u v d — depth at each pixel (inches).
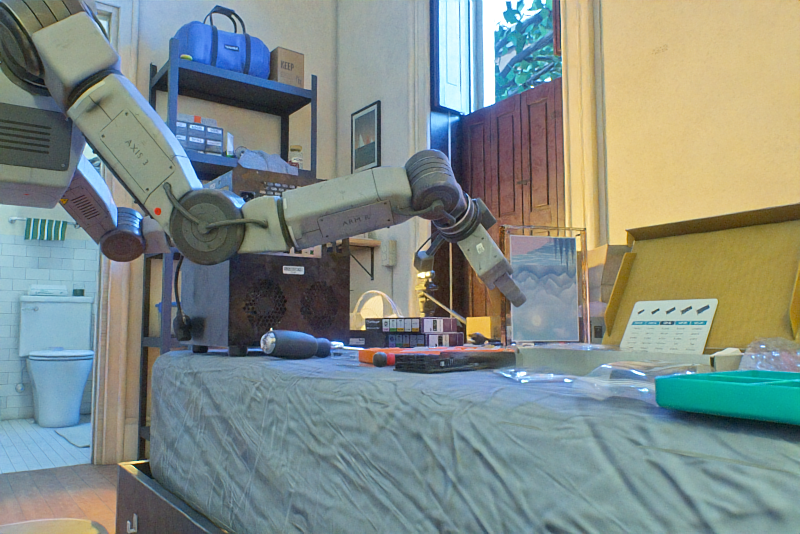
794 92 68.47
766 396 12.91
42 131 36.23
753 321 25.30
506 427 18.77
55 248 179.89
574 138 91.74
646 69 83.25
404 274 124.66
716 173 75.00
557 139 104.88
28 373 167.05
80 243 183.80
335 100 150.18
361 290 137.14
